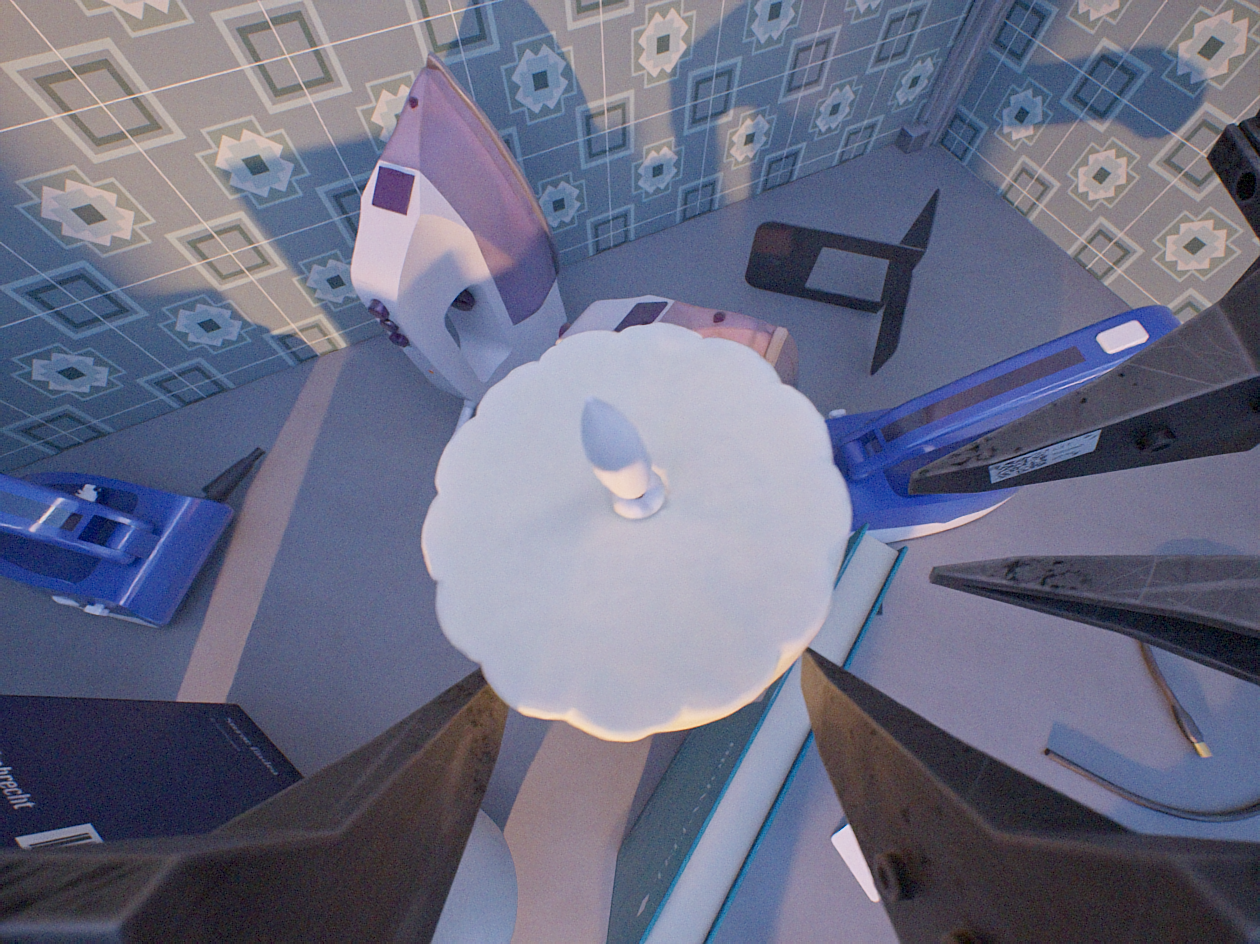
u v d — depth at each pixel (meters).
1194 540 0.509
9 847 0.220
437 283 0.393
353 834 0.067
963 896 0.067
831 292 0.612
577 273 0.658
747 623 0.079
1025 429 0.109
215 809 0.326
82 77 0.345
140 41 0.343
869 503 0.438
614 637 0.082
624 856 0.357
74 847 0.051
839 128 0.686
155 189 0.411
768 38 0.540
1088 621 0.110
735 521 0.085
